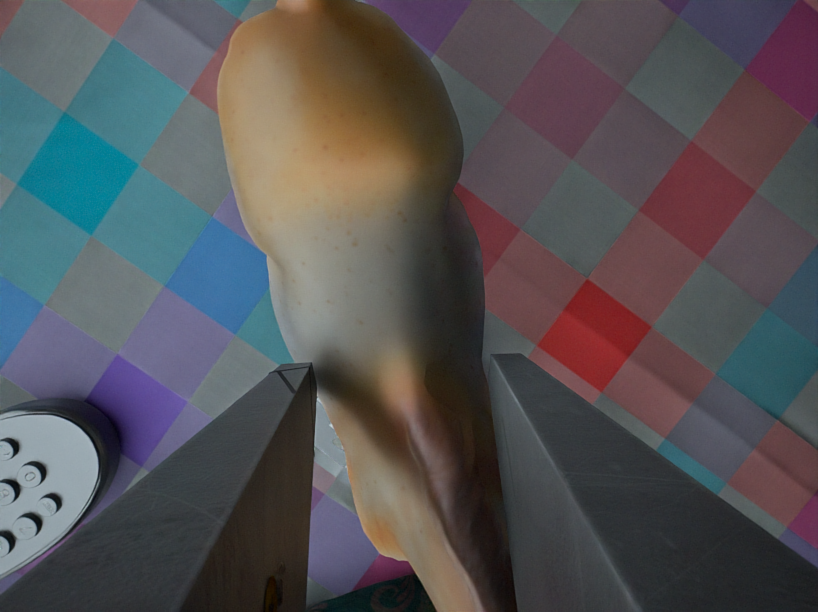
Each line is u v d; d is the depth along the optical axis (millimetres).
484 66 255
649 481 81
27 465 243
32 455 246
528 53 255
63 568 67
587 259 265
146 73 252
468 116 257
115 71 251
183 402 267
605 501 76
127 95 252
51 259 259
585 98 258
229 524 77
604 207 263
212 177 257
